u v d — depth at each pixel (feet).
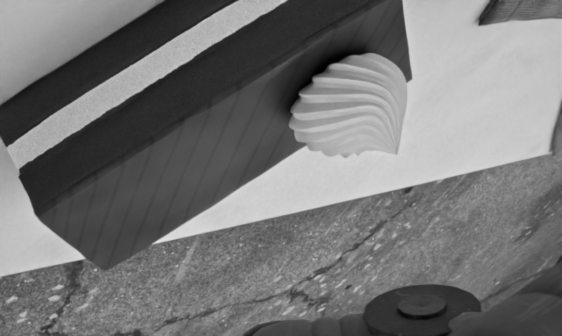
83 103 0.800
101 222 0.822
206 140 0.810
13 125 0.804
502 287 14.553
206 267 7.419
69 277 6.285
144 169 0.791
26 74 0.807
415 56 1.192
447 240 10.560
